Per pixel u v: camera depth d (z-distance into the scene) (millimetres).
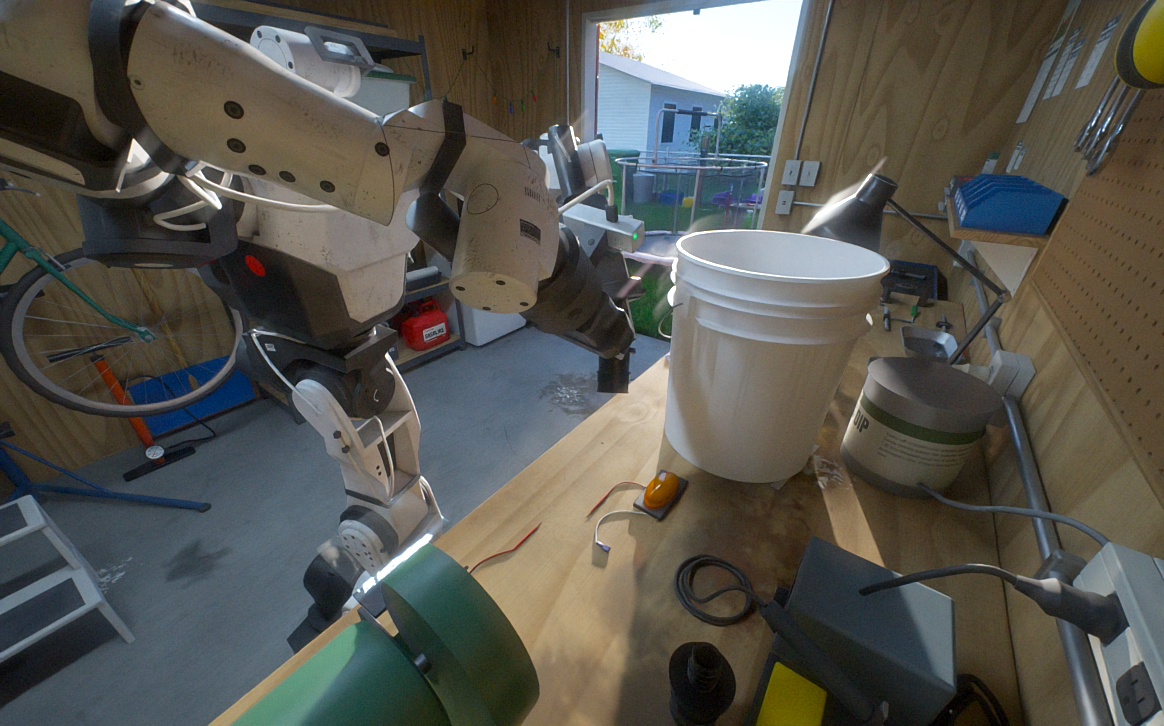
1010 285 977
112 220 413
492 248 300
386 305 725
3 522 1250
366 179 267
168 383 2111
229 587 1512
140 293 2014
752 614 529
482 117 3229
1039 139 1271
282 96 239
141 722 1169
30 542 1662
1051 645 440
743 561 594
